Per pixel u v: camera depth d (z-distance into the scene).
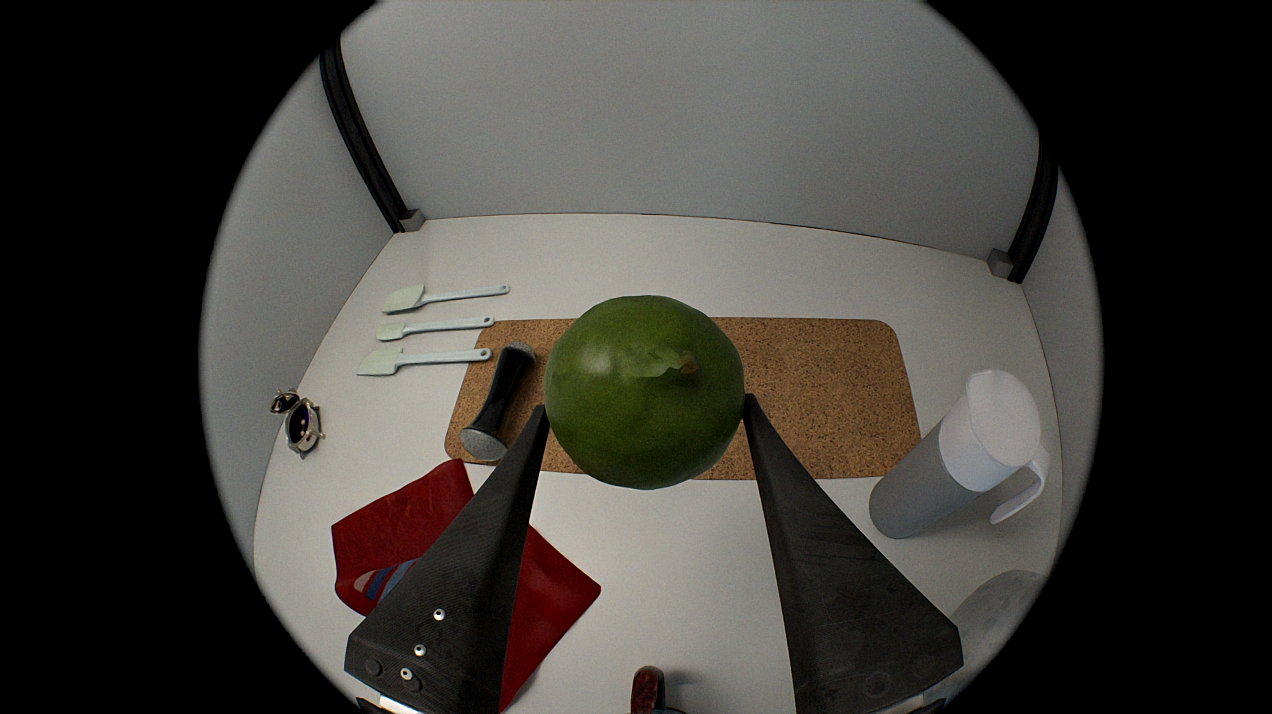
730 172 0.599
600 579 0.394
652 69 0.480
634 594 0.382
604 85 0.513
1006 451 0.199
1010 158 0.395
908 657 0.053
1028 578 0.226
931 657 0.050
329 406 0.557
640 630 0.360
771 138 0.533
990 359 0.471
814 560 0.078
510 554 0.093
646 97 0.520
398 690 0.051
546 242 0.694
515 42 0.460
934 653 0.051
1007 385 0.224
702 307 0.574
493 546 0.088
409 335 0.616
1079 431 0.316
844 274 0.582
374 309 0.668
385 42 0.432
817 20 0.361
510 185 0.700
